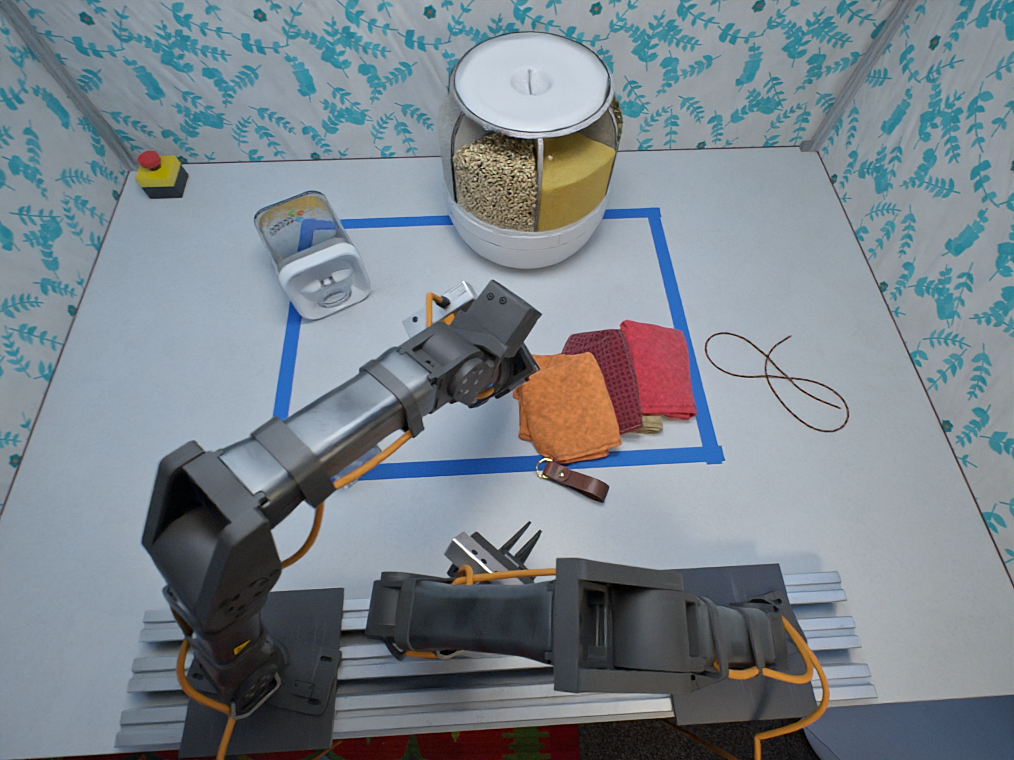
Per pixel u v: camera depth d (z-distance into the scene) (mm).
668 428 878
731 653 474
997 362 782
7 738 677
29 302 869
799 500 826
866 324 975
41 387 885
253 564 364
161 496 359
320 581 766
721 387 914
